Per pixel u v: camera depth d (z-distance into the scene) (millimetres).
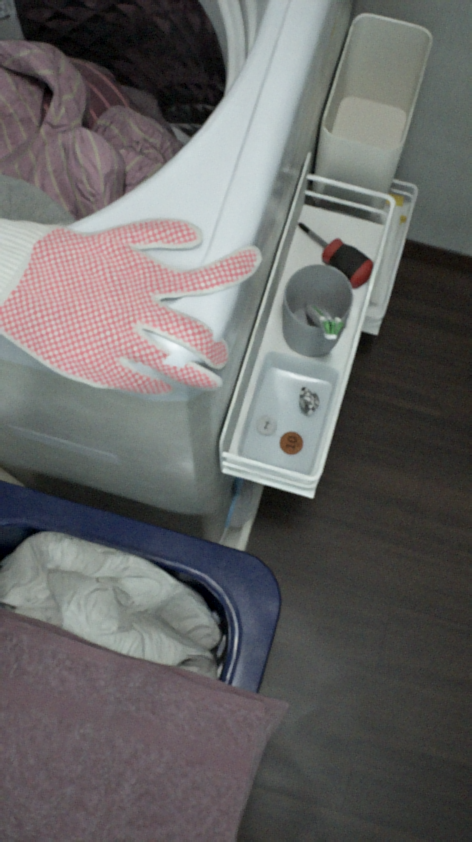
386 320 1661
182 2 1080
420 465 1596
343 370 1044
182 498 1102
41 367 744
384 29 1087
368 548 1562
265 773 1475
